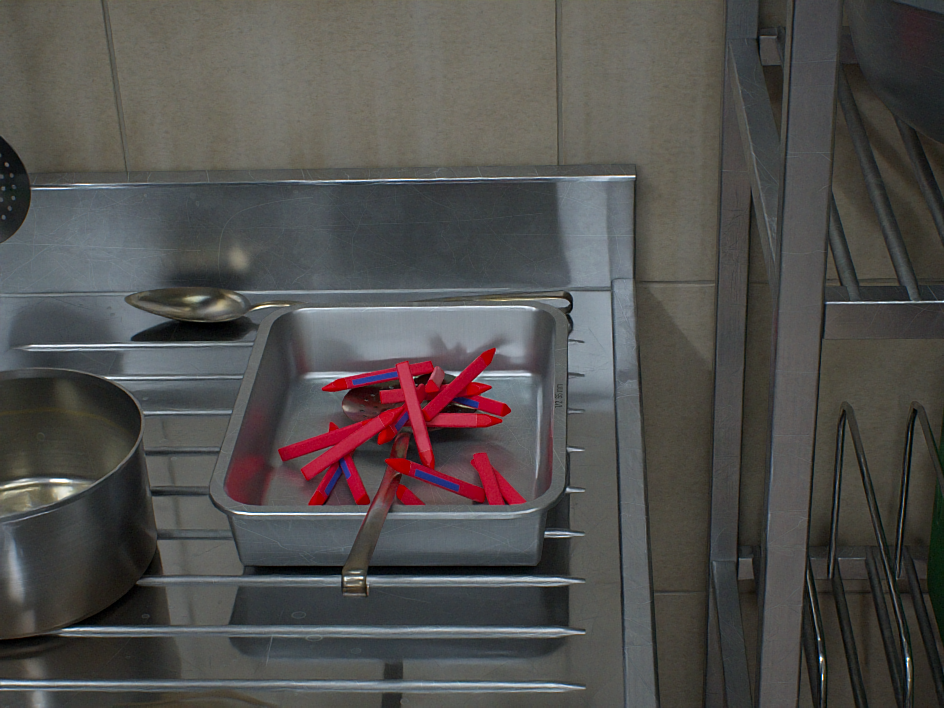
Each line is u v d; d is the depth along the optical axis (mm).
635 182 1695
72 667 1285
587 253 1733
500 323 1586
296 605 1337
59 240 1755
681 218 1731
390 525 1337
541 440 1504
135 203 1731
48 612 1301
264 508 1326
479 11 1640
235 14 1653
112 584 1328
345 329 1596
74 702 1252
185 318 1724
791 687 1320
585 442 1515
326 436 1474
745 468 1866
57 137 1722
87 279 1775
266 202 1724
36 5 1658
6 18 1666
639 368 1595
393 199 1715
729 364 1757
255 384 1484
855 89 1658
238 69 1679
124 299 1724
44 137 1723
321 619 1322
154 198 1728
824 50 1081
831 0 1066
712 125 1682
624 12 1633
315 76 1679
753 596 1945
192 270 1764
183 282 1771
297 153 1718
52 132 1720
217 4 1649
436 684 1249
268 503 1446
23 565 1276
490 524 1332
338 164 1721
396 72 1673
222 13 1653
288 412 1563
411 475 1386
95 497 1288
